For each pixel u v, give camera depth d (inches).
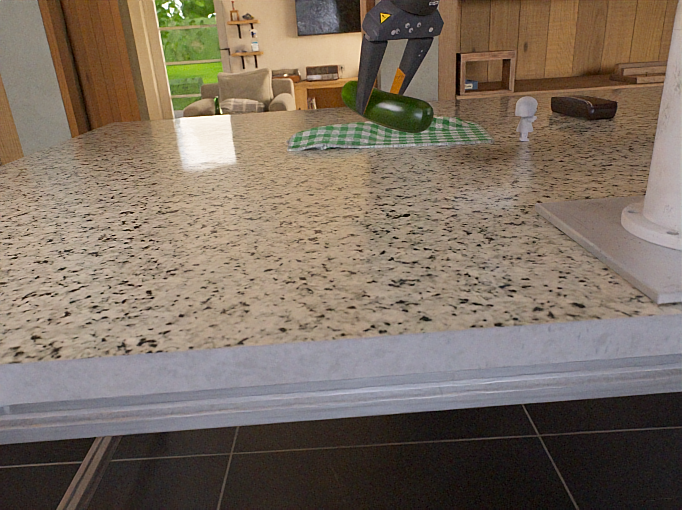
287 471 54.17
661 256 15.34
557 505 48.32
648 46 75.64
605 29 74.72
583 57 76.07
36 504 52.13
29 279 17.56
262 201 24.67
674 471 51.14
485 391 14.12
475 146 33.58
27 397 13.08
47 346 13.37
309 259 17.70
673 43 15.42
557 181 24.79
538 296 14.26
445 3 58.57
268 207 23.69
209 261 18.07
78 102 63.71
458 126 39.54
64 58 61.02
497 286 14.97
